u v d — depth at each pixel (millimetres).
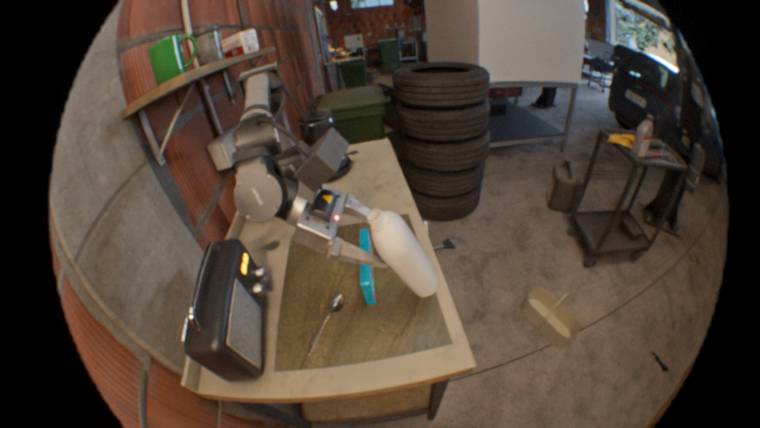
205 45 461
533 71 2016
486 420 900
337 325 472
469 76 1322
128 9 194
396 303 499
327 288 543
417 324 458
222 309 344
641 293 1167
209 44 467
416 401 794
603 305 1204
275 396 363
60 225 120
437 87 1348
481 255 1671
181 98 519
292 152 673
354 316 485
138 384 226
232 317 352
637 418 552
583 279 1379
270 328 474
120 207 294
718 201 1420
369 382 382
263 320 489
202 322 319
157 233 392
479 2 1599
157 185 407
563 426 766
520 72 2012
